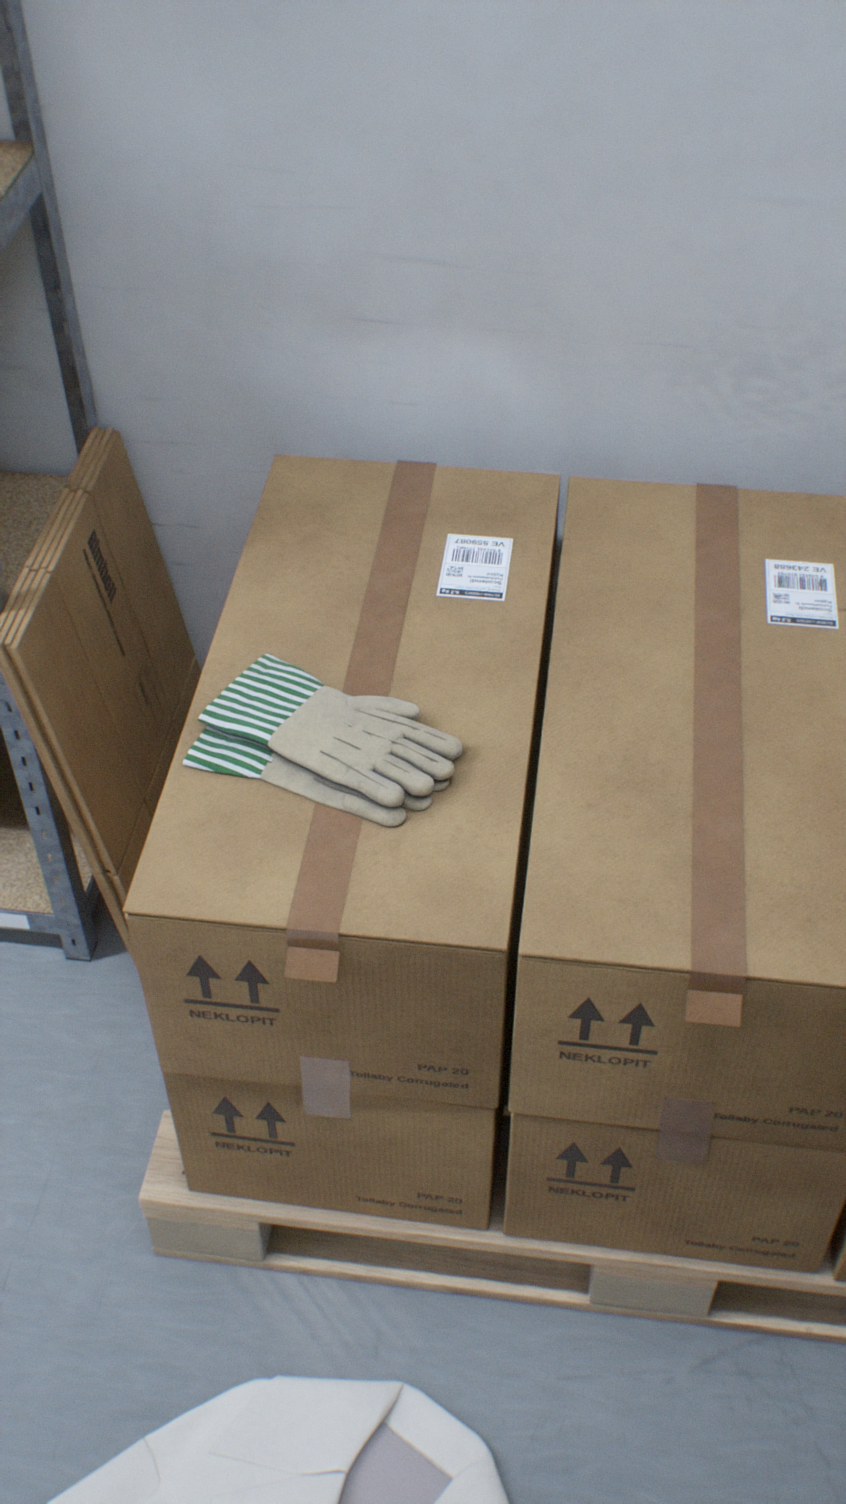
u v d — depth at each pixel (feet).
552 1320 6.054
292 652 5.429
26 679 5.709
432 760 4.958
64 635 5.995
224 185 5.789
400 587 5.665
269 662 5.277
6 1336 6.025
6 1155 6.570
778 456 6.300
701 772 5.010
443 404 6.342
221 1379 5.903
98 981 7.191
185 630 7.297
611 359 6.088
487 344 6.116
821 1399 5.834
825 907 4.627
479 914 4.618
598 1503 5.583
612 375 6.138
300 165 5.692
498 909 4.631
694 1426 5.769
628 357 6.072
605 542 5.844
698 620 5.527
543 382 6.204
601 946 4.533
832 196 5.502
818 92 5.253
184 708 7.273
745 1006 4.563
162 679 7.002
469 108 5.456
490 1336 6.011
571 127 5.454
